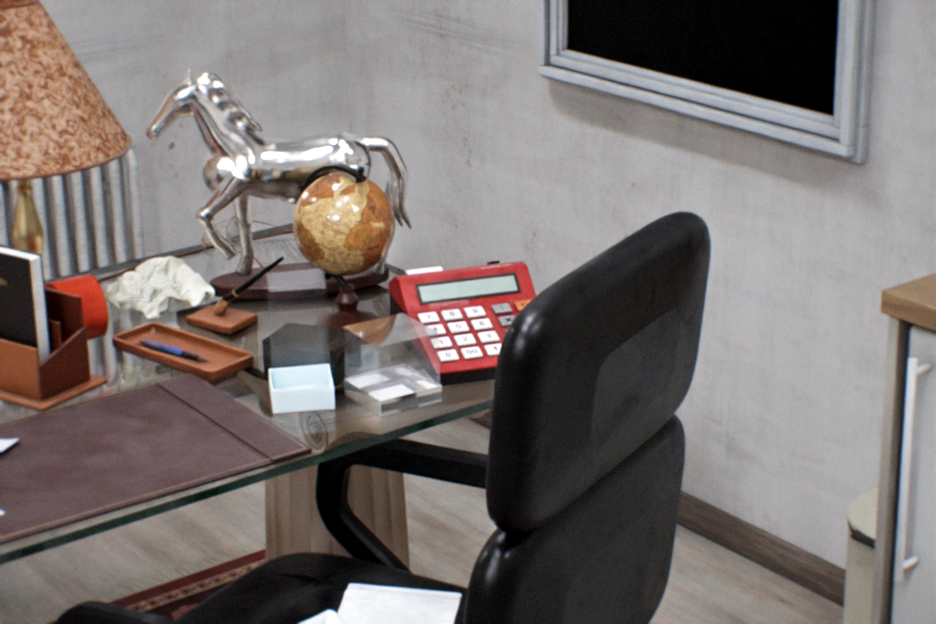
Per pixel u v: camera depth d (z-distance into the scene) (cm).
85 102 292.5
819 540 371.3
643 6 376.9
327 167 291.0
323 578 266.1
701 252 225.2
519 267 293.6
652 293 213.7
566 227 412.9
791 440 371.4
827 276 354.3
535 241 422.7
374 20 454.0
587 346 201.2
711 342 383.7
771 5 349.5
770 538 380.6
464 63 429.3
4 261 268.5
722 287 377.6
